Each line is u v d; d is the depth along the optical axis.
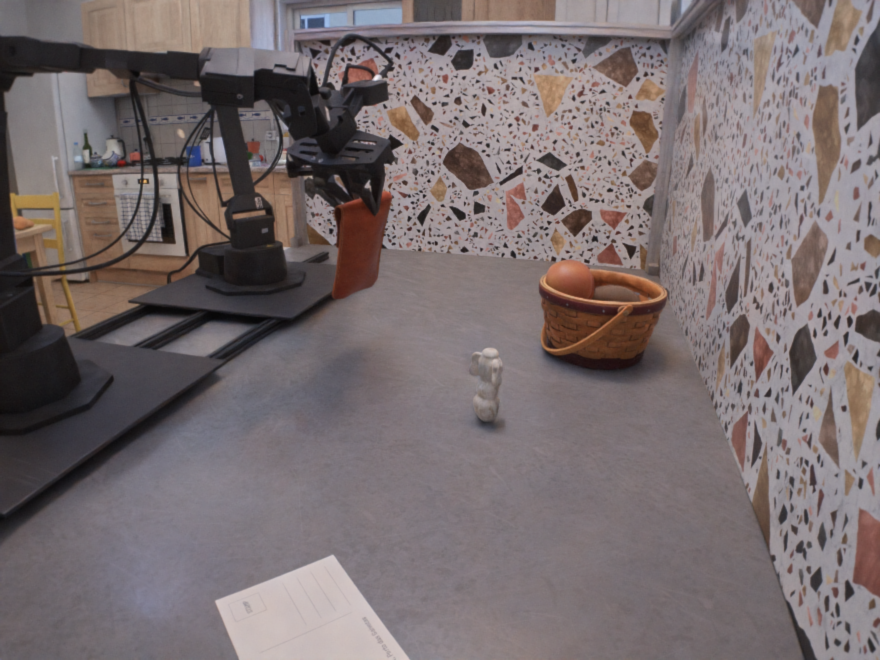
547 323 0.890
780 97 0.550
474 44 1.361
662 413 0.720
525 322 1.045
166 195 3.579
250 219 1.113
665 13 2.565
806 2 0.466
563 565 0.464
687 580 0.443
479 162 1.470
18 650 0.346
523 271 1.406
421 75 1.422
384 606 0.419
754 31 0.646
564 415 0.713
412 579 0.447
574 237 1.481
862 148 0.364
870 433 0.328
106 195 3.820
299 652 0.373
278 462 0.601
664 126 1.296
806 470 0.421
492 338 0.964
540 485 0.572
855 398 0.354
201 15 3.410
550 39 1.313
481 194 1.501
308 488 0.559
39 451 0.549
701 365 0.839
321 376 0.808
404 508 0.534
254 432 0.657
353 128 0.671
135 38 3.577
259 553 0.468
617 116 1.342
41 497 0.516
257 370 0.822
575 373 0.835
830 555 0.355
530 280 1.327
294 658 0.368
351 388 0.774
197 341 0.925
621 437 0.663
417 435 0.662
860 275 0.363
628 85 1.308
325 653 0.374
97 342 0.843
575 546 0.486
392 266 1.428
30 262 4.242
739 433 0.612
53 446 0.560
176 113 4.062
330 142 0.648
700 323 0.876
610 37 1.277
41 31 4.084
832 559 0.351
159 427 0.659
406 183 1.540
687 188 1.086
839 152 0.404
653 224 1.389
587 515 0.527
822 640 0.340
